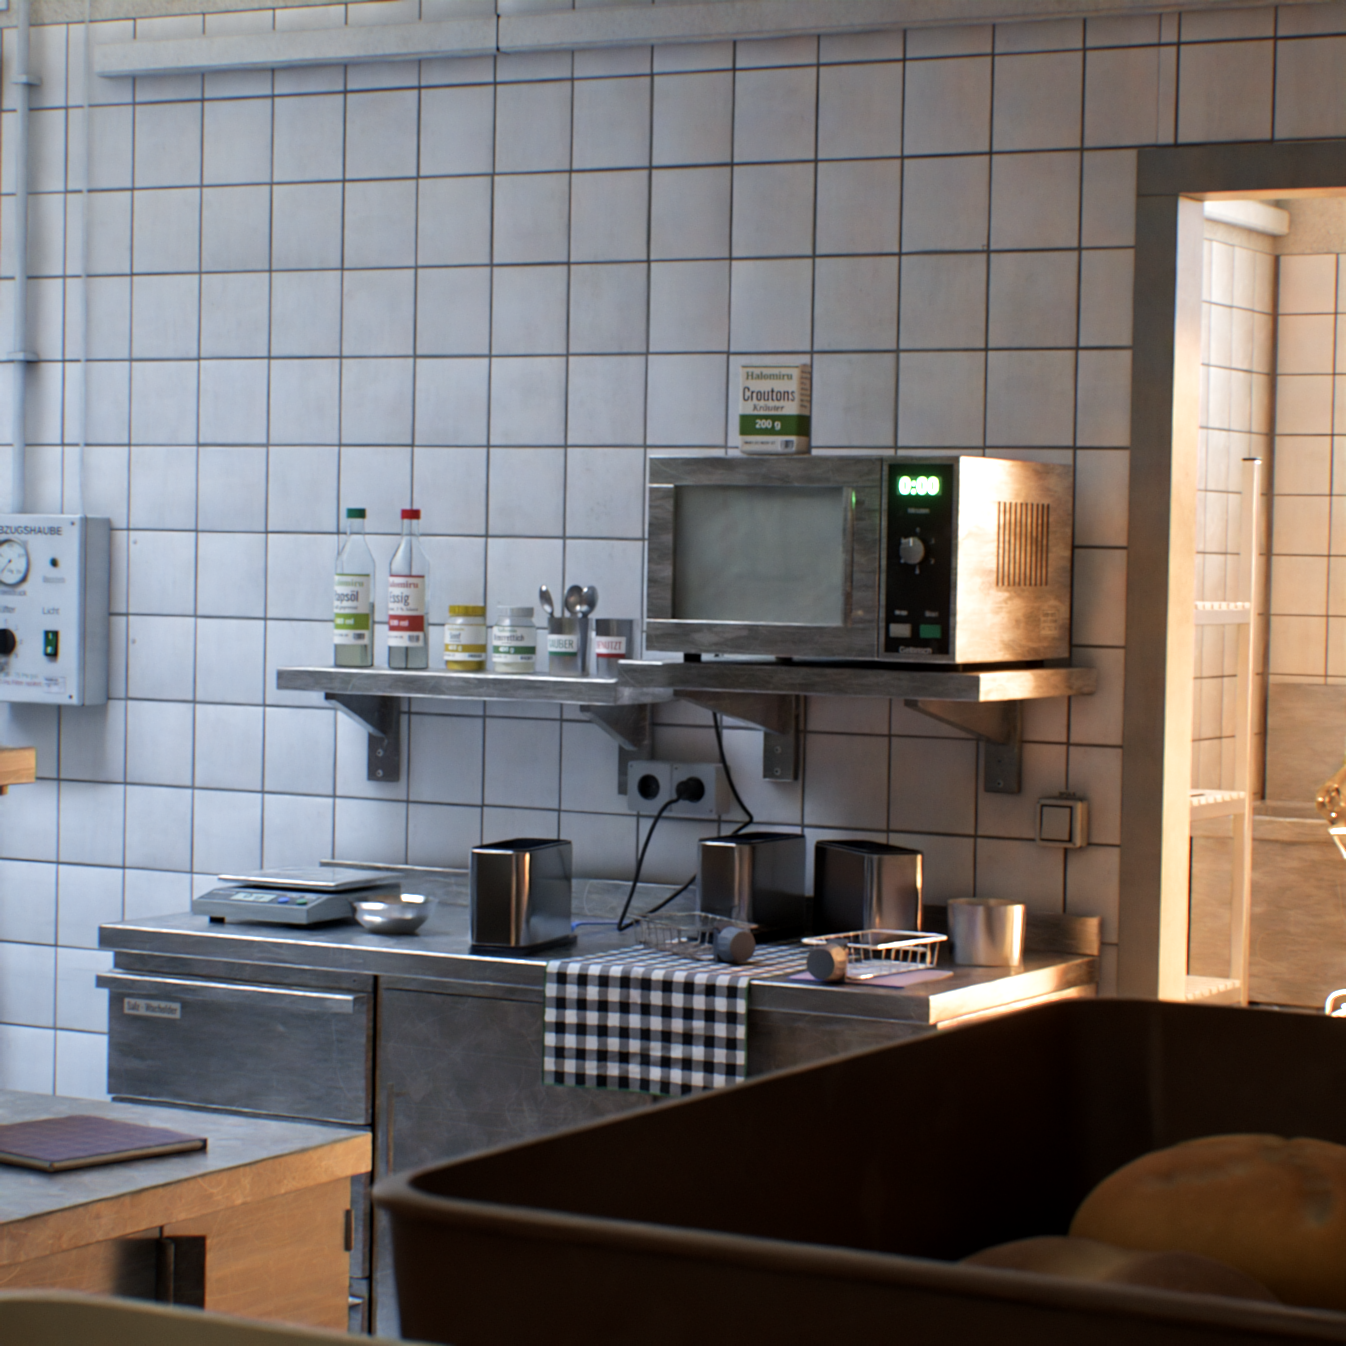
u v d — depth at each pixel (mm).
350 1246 3597
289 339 6057
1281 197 5260
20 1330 498
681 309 5675
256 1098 5371
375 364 5971
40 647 6228
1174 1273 682
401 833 5967
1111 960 5333
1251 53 5189
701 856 5370
